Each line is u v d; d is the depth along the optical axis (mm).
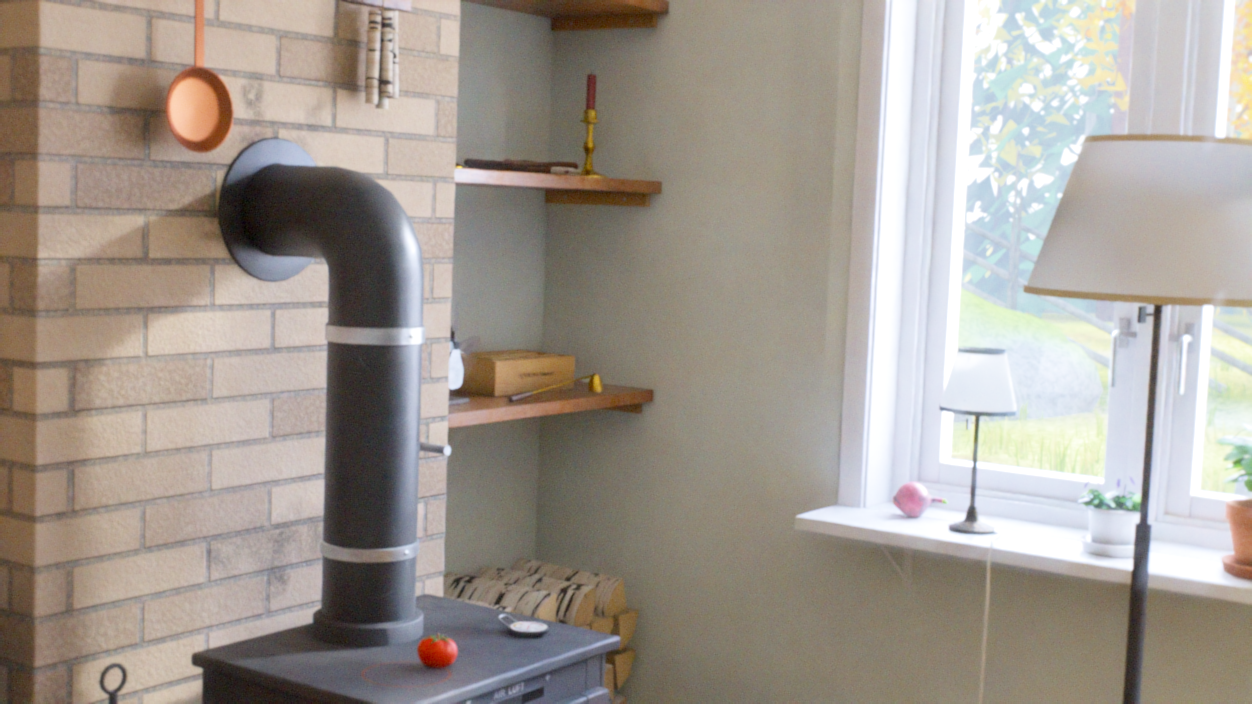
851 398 3394
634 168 3695
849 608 3435
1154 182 1970
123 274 2445
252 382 2673
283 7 2661
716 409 3601
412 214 2955
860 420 3385
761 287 3519
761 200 3508
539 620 2724
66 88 2337
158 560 2544
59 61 2324
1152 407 2102
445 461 3087
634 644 3762
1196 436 3161
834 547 3449
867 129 3342
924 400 3478
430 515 3064
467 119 3585
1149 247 1953
